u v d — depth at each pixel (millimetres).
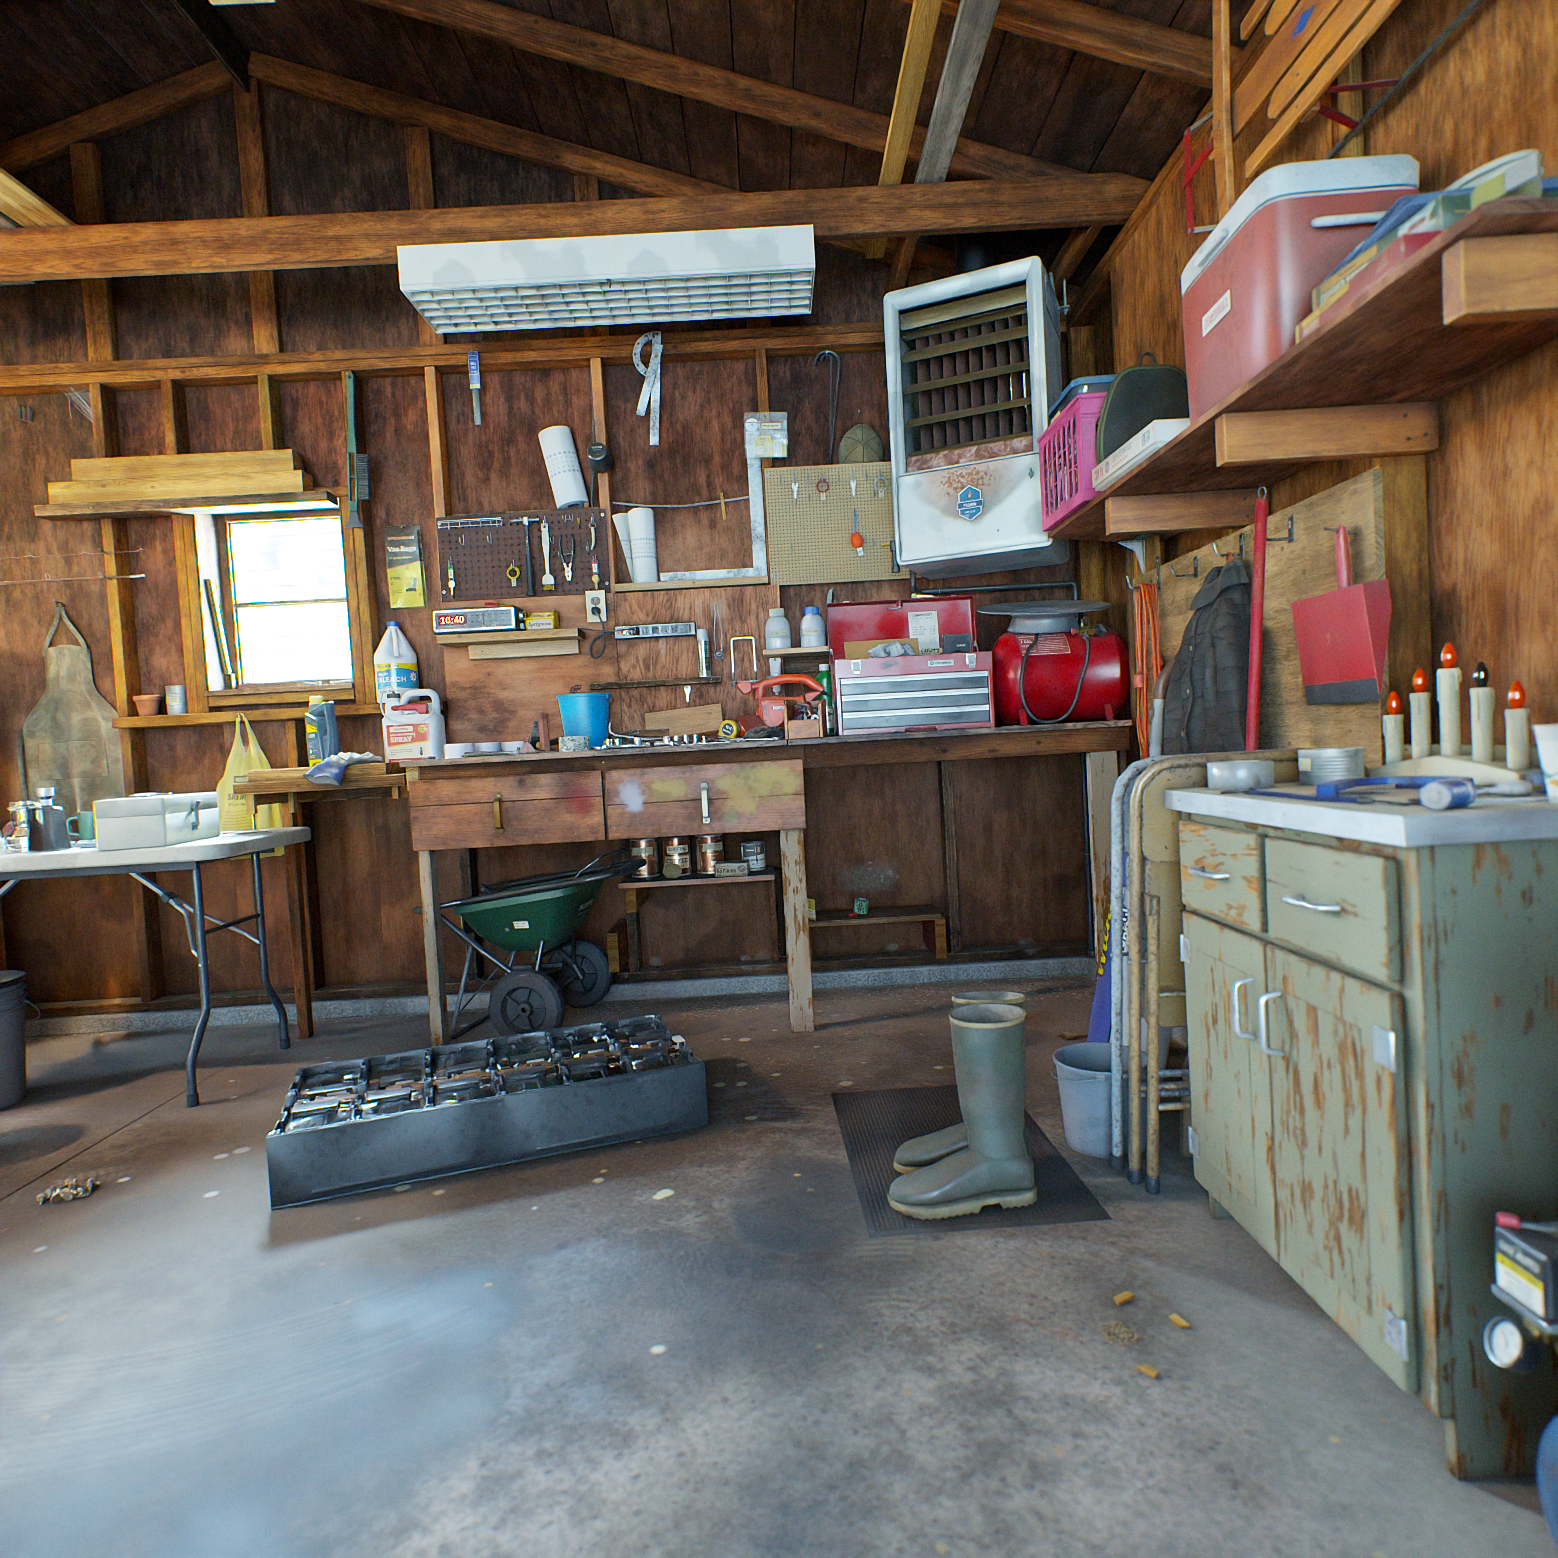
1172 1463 1235
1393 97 1755
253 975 3782
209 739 3747
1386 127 1778
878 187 2989
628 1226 1925
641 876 3566
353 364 3612
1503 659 1696
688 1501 1217
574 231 2986
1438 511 1836
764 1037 3113
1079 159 2983
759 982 3671
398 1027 3485
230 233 2978
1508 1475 1185
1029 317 3050
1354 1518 1138
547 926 3210
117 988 3780
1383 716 1868
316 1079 2521
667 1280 1722
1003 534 3122
